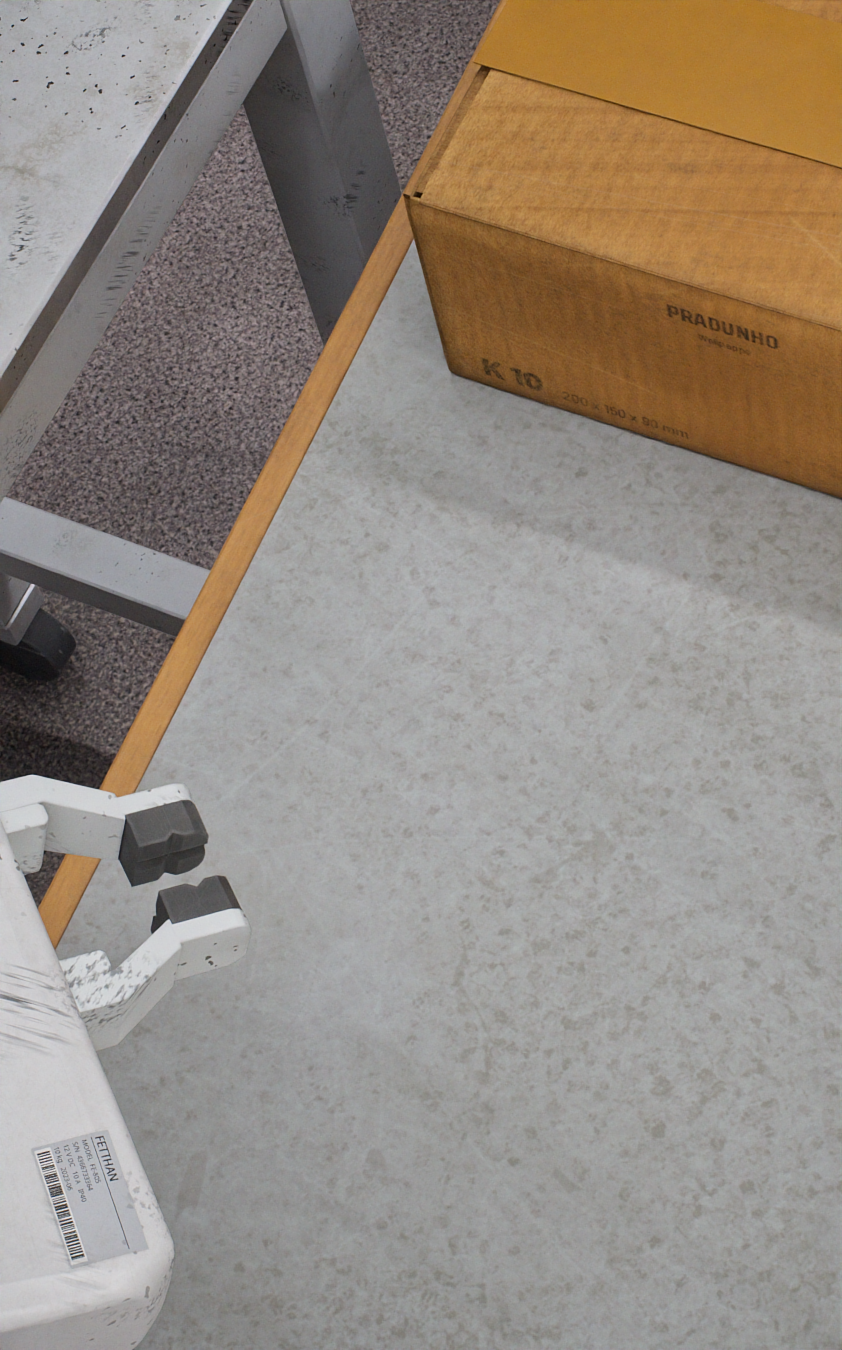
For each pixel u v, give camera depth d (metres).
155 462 2.046
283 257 2.111
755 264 0.918
